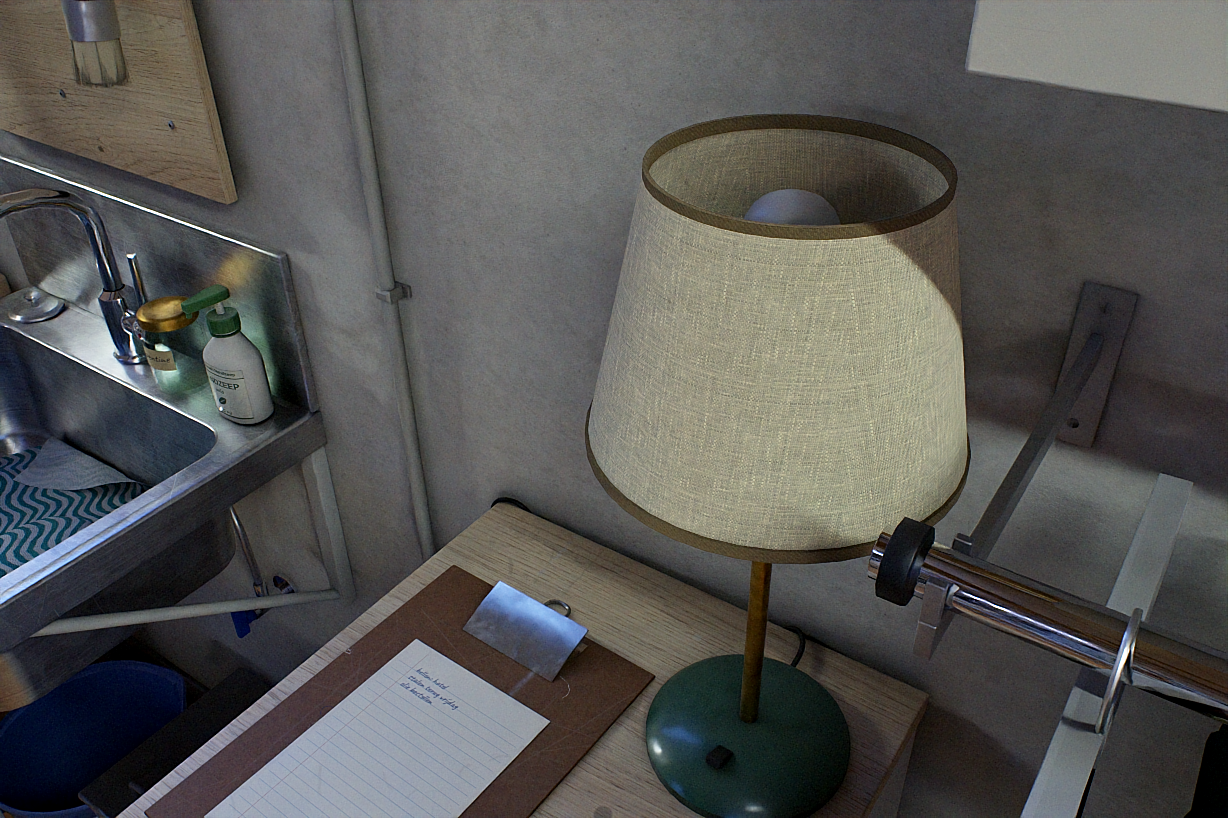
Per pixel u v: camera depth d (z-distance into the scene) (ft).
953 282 1.724
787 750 2.479
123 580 3.519
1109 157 1.870
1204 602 2.179
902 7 1.953
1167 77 0.973
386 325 3.247
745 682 2.466
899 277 1.603
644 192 1.730
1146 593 1.590
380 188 3.015
